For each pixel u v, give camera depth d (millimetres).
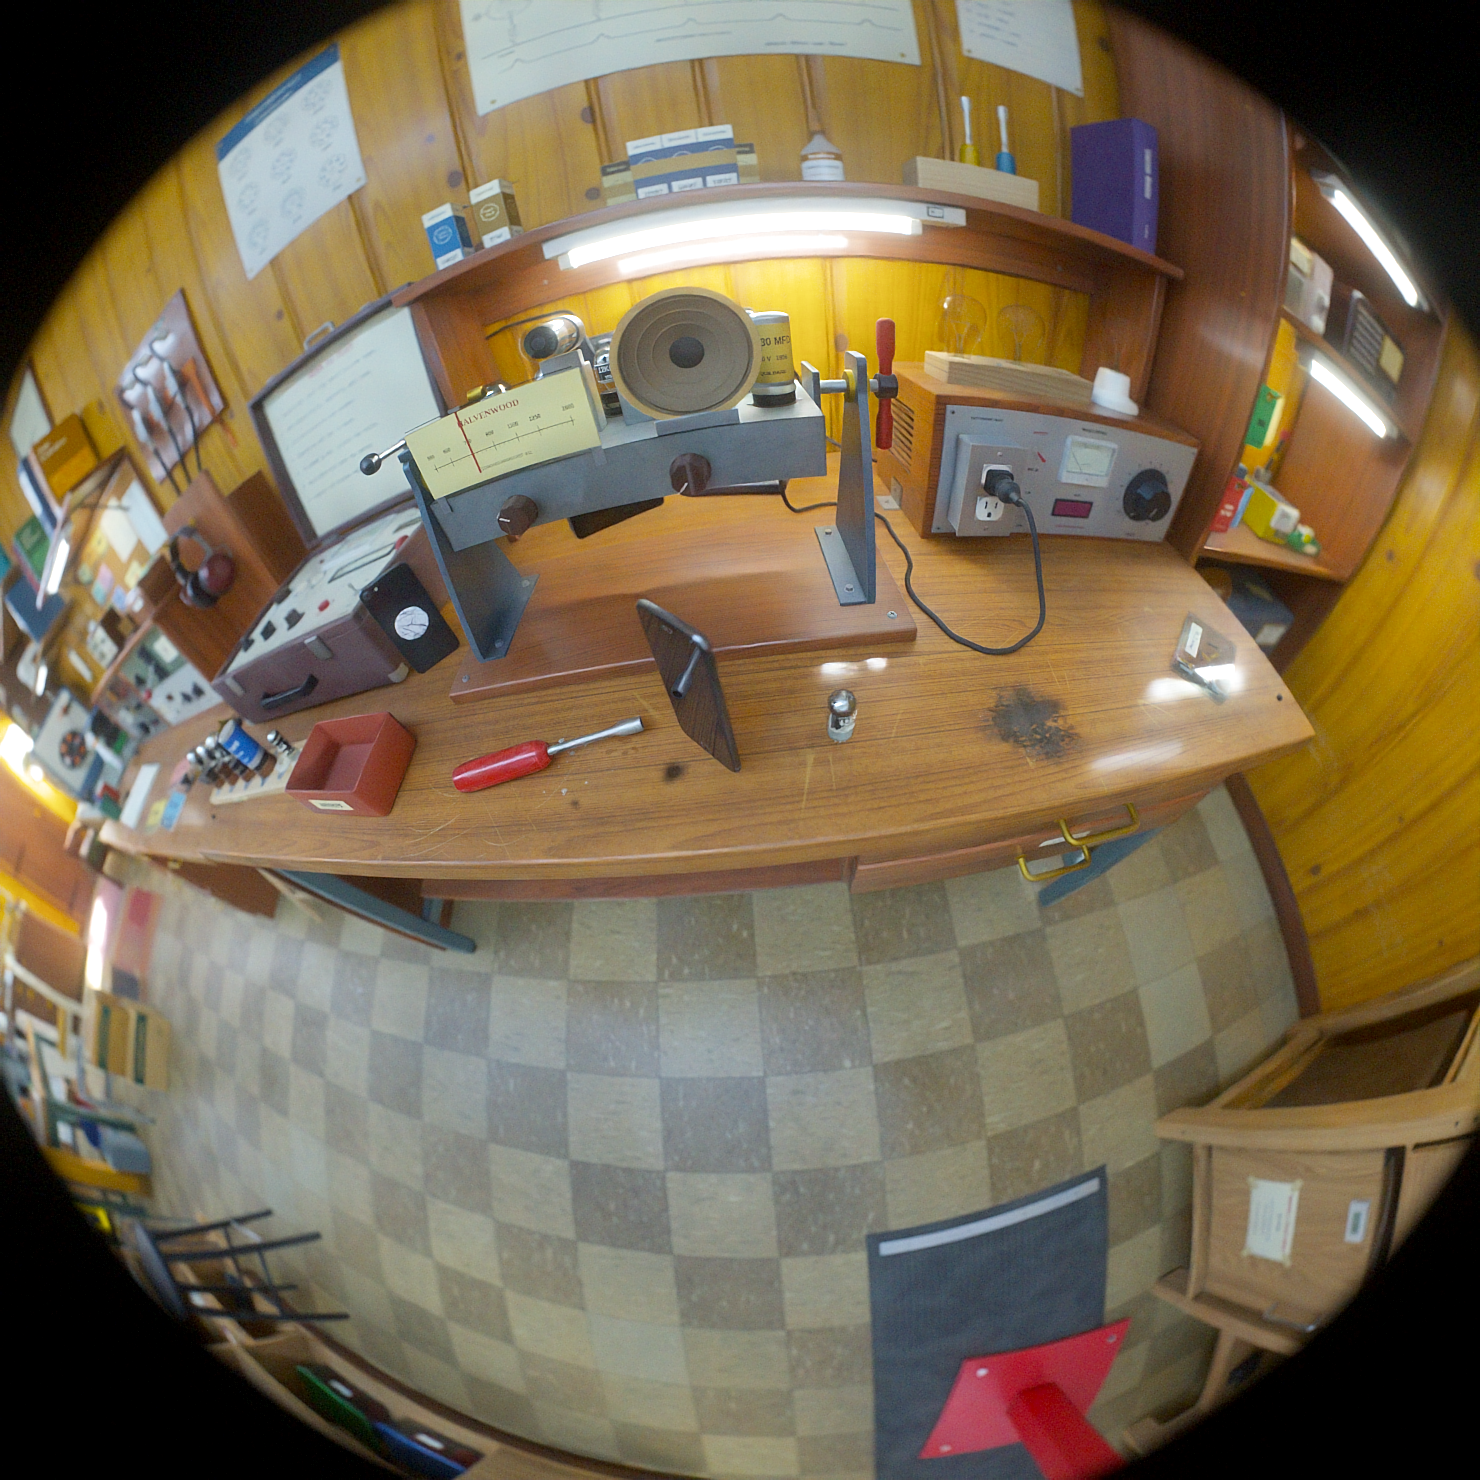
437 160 179
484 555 435
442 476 272
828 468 652
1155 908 865
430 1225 532
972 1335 321
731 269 445
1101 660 374
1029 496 446
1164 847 950
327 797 328
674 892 863
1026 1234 478
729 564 479
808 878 853
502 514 285
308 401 419
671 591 462
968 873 512
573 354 245
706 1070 829
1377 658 392
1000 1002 832
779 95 189
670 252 404
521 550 614
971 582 454
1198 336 276
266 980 921
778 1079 805
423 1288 382
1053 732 335
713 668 251
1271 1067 427
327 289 284
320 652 396
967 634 408
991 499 416
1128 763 308
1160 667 361
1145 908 873
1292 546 475
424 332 338
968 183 239
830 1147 702
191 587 429
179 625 451
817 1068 811
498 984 963
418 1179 615
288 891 936
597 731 387
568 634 443
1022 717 347
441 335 362
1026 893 966
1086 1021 757
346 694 466
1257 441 279
